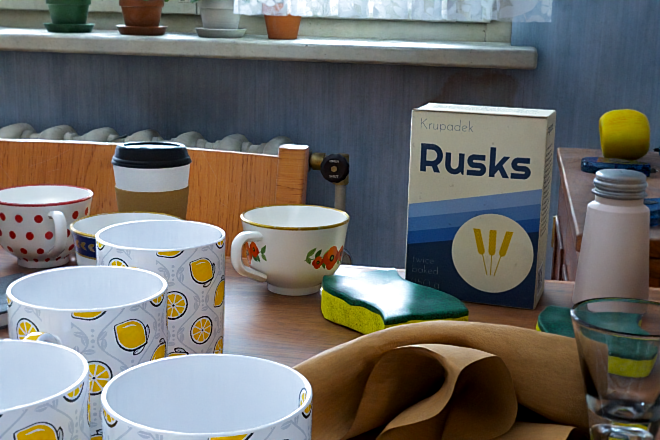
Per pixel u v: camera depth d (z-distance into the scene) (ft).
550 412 1.694
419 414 1.654
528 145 2.461
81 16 6.707
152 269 1.949
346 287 2.389
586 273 2.489
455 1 5.595
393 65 6.544
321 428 1.793
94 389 1.601
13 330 1.627
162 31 6.629
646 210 2.449
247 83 6.755
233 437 1.145
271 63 6.695
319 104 6.692
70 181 3.246
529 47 6.203
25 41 6.468
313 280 2.579
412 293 2.355
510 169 2.485
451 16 5.626
